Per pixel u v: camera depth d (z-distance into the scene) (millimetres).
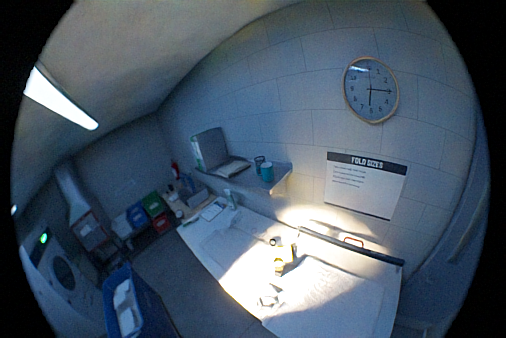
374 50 317
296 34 518
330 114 643
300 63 605
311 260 907
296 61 612
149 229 2941
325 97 617
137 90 1034
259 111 951
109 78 510
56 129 338
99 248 1835
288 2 401
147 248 2474
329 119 660
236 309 1382
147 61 642
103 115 999
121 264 2063
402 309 457
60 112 240
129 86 836
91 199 1583
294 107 768
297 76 657
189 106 1554
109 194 2100
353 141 617
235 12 473
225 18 513
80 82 286
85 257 1415
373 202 645
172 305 1436
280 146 974
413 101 288
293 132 854
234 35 733
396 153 457
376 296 491
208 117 1390
